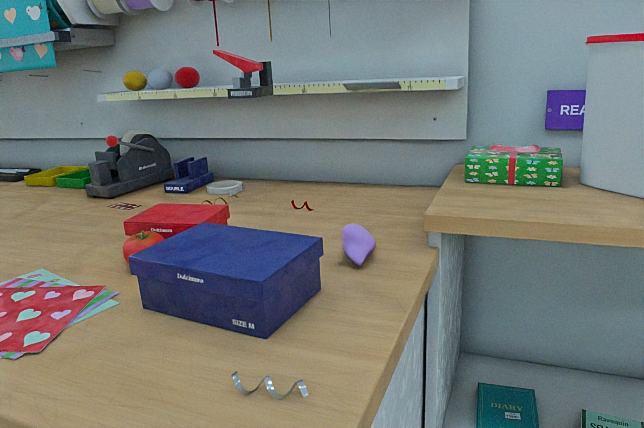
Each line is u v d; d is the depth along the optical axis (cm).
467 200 71.9
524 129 90.7
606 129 70.9
